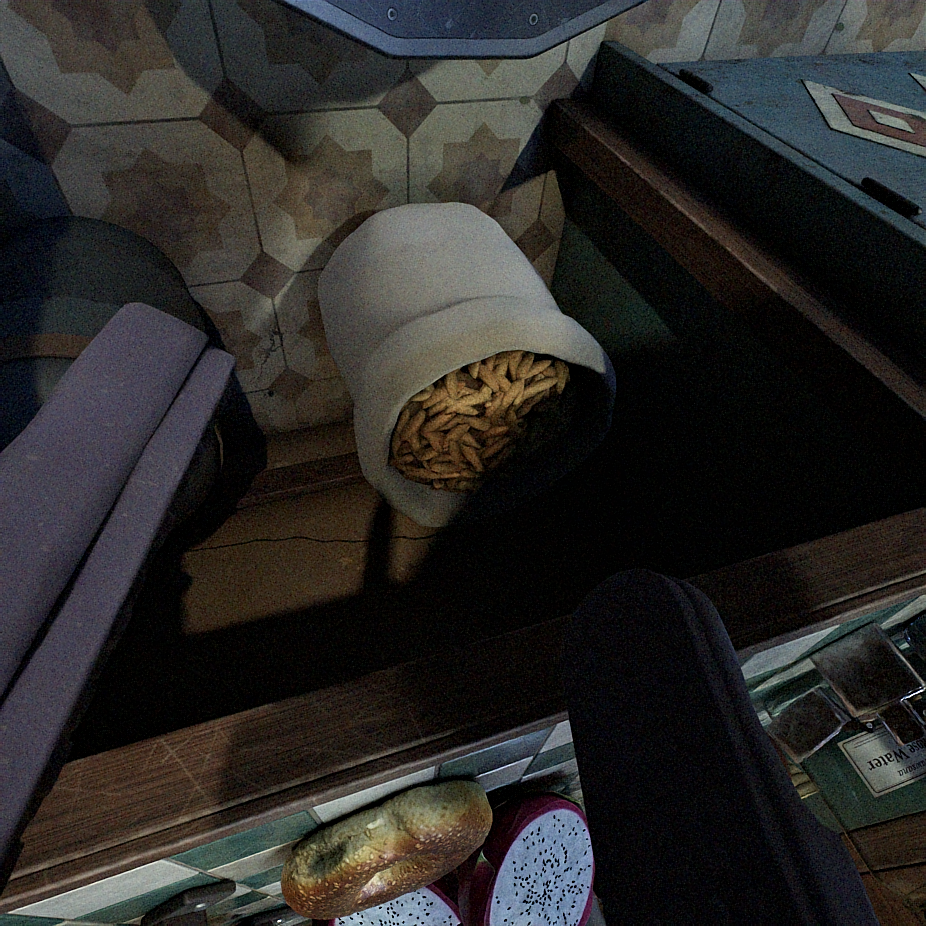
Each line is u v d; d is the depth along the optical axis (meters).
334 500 0.932
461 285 0.624
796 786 0.498
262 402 0.958
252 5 0.577
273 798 0.206
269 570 0.846
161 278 0.651
